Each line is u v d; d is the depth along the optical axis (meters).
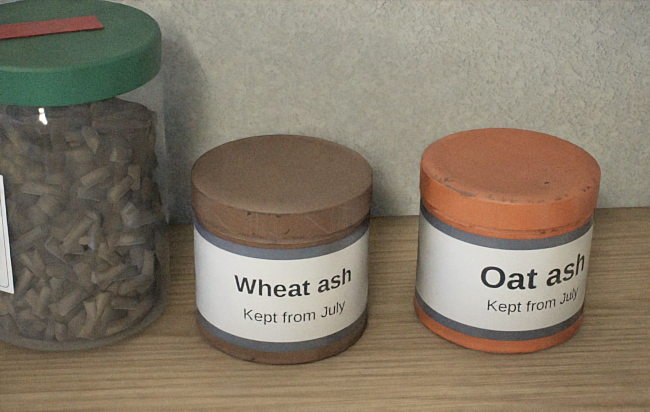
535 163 0.585
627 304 0.624
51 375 0.562
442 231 0.573
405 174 0.697
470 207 0.557
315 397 0.552
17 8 0.580
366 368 0.572
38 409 0.541
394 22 0.660
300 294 0.557
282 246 0.546
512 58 0.675
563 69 0.681
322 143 0.597
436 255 0.581
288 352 0.569
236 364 0.572
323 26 0.656
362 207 0.560
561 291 0.577
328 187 0.559
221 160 0.581
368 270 0.648
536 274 0.567
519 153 0.594
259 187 0.558
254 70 0.662
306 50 0.660
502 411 0.545
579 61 0.681
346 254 0.561
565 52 0.677
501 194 0.554
